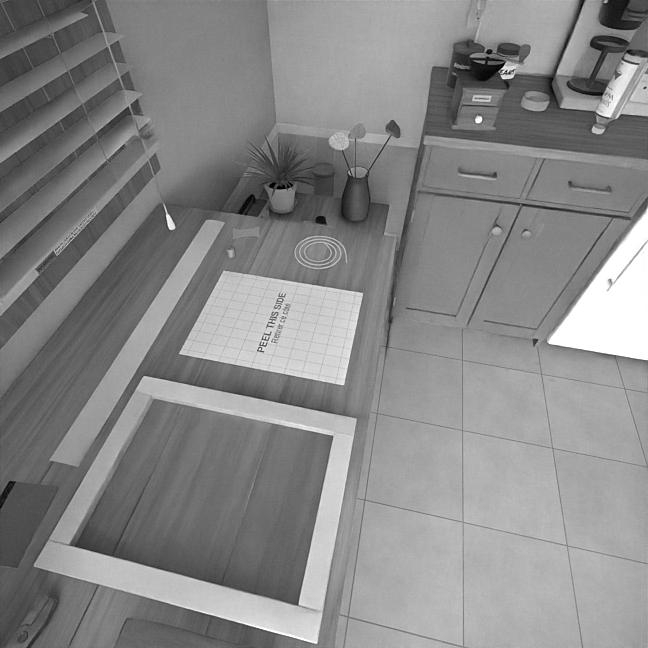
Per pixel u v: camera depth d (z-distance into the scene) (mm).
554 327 1644
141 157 751
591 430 1550
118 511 551
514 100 1316
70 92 613
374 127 1723
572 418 1581
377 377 1688
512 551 1286
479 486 1412
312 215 1486
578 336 1682
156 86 924
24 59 591
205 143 1194
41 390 667
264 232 934
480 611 1186
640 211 1251
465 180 1272
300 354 717
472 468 1452
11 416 637
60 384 675
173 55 967
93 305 786
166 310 778
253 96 1490
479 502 1379
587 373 1713
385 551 1282
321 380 683
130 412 627
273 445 613
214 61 1165
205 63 1118
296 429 629
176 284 821
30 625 461
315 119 1750
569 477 1436
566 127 1200
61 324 755
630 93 1075
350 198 1396
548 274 1467
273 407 635
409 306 1747
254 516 549
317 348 725
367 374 694
